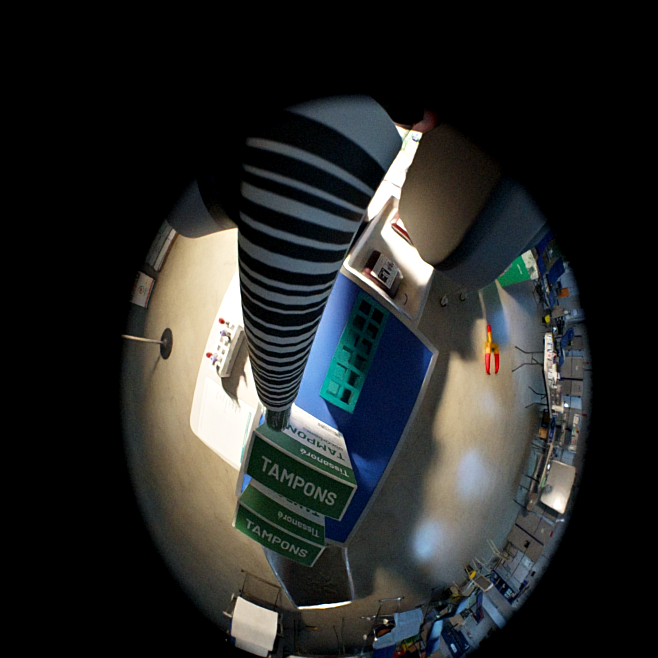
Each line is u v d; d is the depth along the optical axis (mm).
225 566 1062
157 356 742
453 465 1621
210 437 399
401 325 298
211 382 390
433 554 1787
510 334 1818
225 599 1048
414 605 1996
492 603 2566
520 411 2121
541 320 2521
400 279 488
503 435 1943
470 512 1900
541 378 2599
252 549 1150
